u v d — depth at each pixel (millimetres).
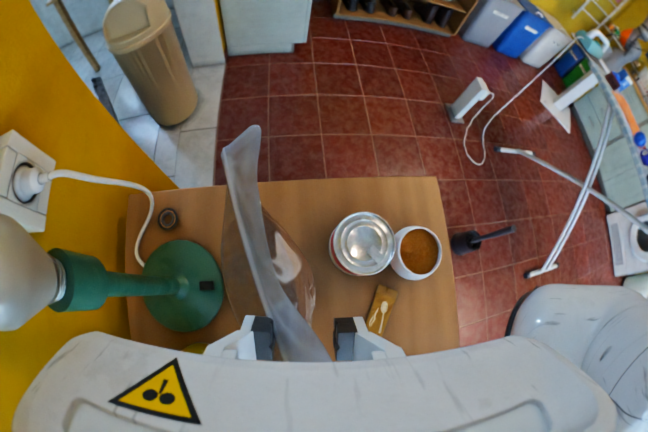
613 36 1119
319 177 1231
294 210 396
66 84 207
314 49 1434
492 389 63
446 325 388
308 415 60
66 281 105
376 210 416
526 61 1859
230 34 1175
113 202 371
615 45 1229
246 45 1283
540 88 1818
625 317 86
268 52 1372
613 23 1041
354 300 377
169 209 359
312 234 392
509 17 1374
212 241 366
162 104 986
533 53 1722
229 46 1262
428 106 1450
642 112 986
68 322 213
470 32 1637
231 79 1298
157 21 624
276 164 1216
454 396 64
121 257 386
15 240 59
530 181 1466
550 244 1380
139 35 607
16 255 58
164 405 53
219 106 1249
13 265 54
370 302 380
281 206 395
